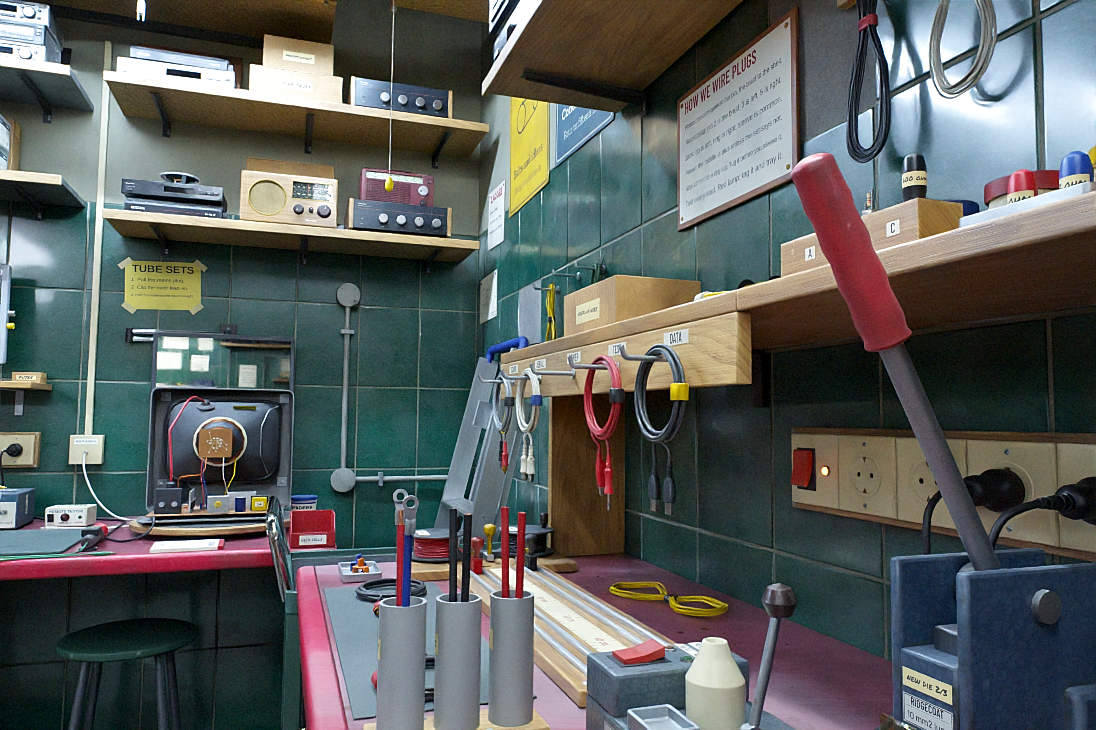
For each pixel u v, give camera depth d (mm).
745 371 679
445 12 2292
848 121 868
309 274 2487
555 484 1416
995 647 402
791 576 987
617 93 1416
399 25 2637
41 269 2238
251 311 2422
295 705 1325
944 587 452
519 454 2133
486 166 2601
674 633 918
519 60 1324
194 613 2315
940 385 773
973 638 397
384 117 2308
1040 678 411
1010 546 664
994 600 403
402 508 632
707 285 1207
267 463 2133
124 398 2289
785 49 1023
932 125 793
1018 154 698
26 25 2042
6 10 2030
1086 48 641
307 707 699
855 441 835
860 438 828
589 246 1687
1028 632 410
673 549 1284
